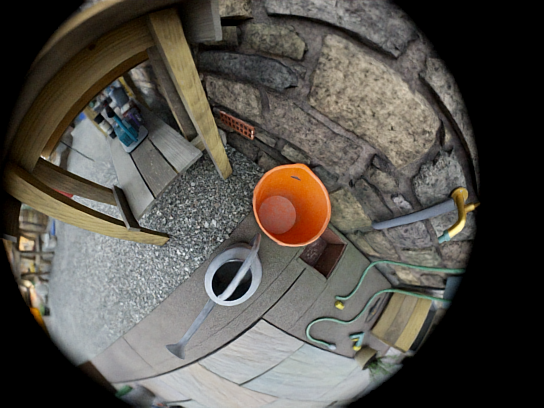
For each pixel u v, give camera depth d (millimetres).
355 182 362
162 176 496
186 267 586
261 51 249
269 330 427
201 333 424
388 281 397
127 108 652
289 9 96
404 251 243
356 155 291
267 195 664
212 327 444
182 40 175
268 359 327
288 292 510
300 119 361
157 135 599
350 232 556
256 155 765
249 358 341
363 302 392
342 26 71
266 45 208
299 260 571
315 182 466
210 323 455
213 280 484
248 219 670
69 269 468
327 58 152
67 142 1255
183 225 675
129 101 705
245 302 505
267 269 568
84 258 549
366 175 307
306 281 522
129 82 757
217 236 647
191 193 743
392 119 135
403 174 183
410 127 103
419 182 130
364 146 254
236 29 203
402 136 132
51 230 596
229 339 409
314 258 747
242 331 450
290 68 249
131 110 503
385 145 187
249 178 753
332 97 224
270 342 388
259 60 271
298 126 387
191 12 114
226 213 684
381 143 194
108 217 309
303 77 246
